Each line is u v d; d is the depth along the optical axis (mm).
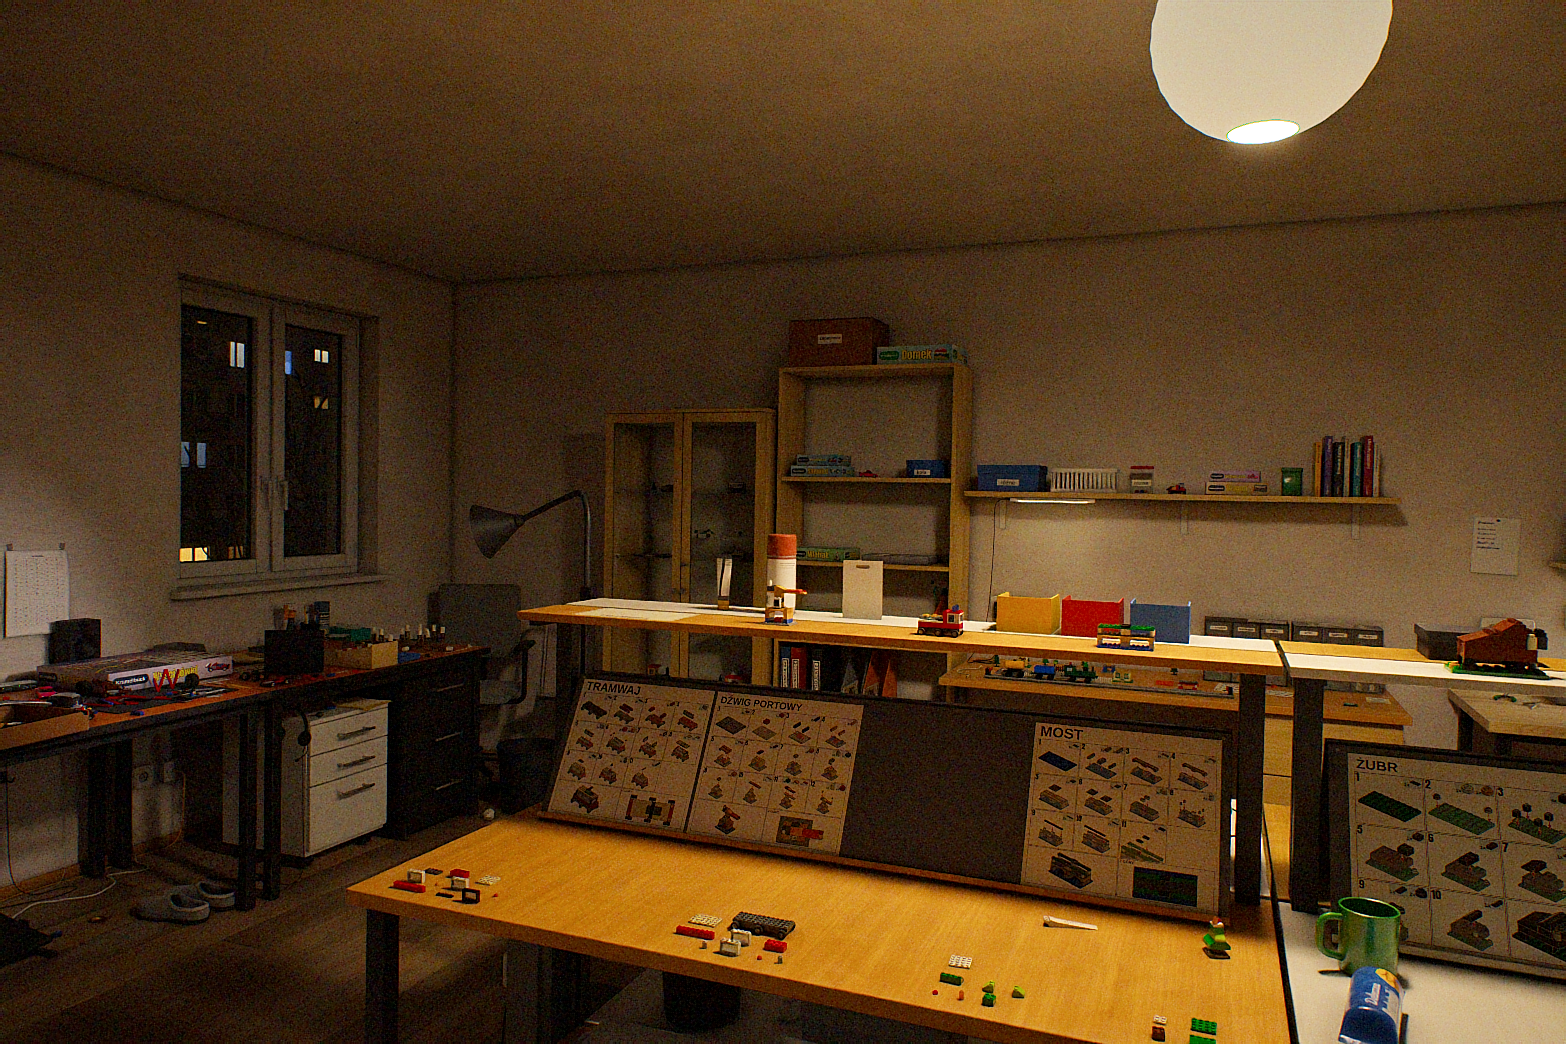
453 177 3807
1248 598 4295
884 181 3756
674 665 4817
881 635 2015
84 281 3901
